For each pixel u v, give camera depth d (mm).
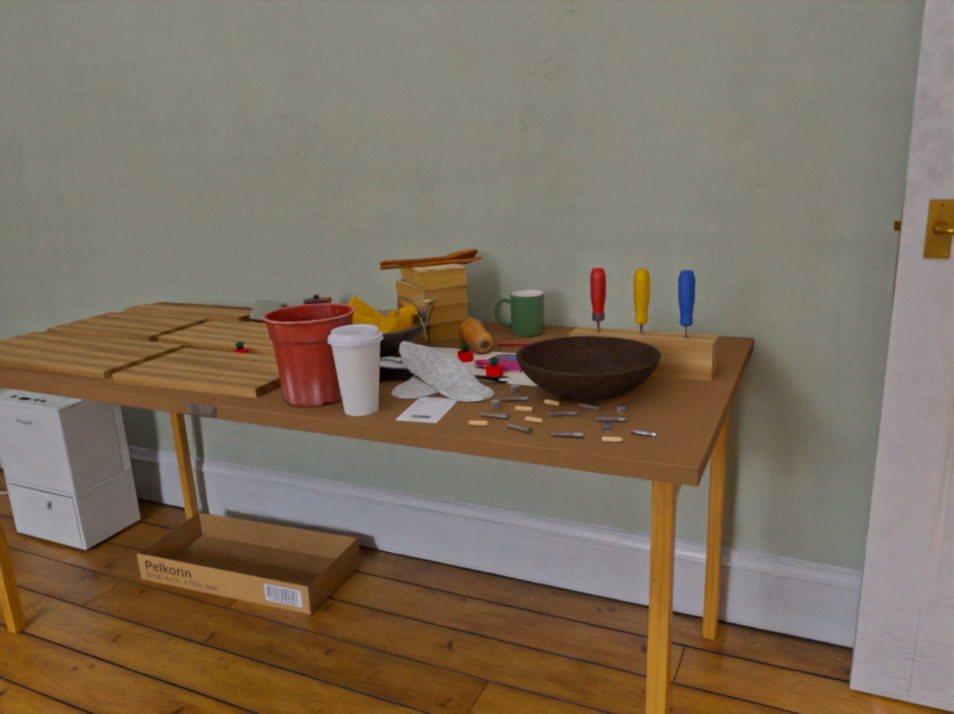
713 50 1601
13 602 1981
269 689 1751
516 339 1769
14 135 2563
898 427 1476
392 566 2246
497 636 1905
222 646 1912
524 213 1873
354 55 1953
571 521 2048
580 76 1730
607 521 2002
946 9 1272
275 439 2425
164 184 2339
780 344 1701
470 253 1869
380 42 1914
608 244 1806
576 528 2029
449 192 1943
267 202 2192
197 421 2553
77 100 2399
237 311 2136
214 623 2008
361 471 2310
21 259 2716
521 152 1836
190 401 1428
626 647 1841
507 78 1802
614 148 1741
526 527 2088
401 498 2252
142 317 2114
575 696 1686
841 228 1588
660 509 1126
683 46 1623
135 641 1947
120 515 2501
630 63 1677
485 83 1828
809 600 1806
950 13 1271
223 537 2438
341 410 1340
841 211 1580
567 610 1998
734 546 1873
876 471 1515
